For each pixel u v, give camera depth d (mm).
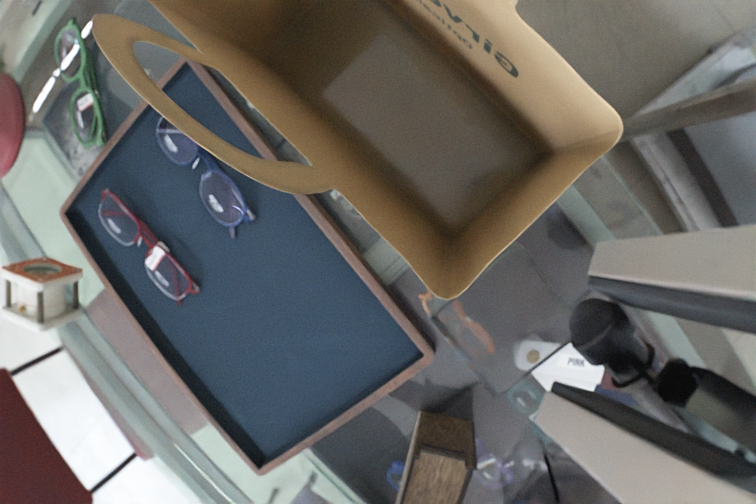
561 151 285
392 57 368
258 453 439
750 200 896
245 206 386
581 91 186
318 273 399
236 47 306
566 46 1141
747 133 872
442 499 364
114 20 131
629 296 62
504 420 618
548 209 564
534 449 618
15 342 1626
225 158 119
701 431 56
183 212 410
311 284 401
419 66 366
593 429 57
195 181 403
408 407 636
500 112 362
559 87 205
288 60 383
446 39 312
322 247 394
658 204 1168
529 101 271
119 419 1039
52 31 590
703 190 993
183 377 428
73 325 492
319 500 997
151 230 419
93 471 1664
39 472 801
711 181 925
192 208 408
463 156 373
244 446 434
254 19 322
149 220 417
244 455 426
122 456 1613
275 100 254
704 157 903
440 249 322
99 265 423
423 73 367
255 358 422
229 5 285
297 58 380
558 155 286
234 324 420
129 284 433
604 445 54
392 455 653
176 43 174
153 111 398
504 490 636
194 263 416
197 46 202
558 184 204
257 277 408
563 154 272
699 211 1015
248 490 1530
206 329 426
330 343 407
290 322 410
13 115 422
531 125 318
